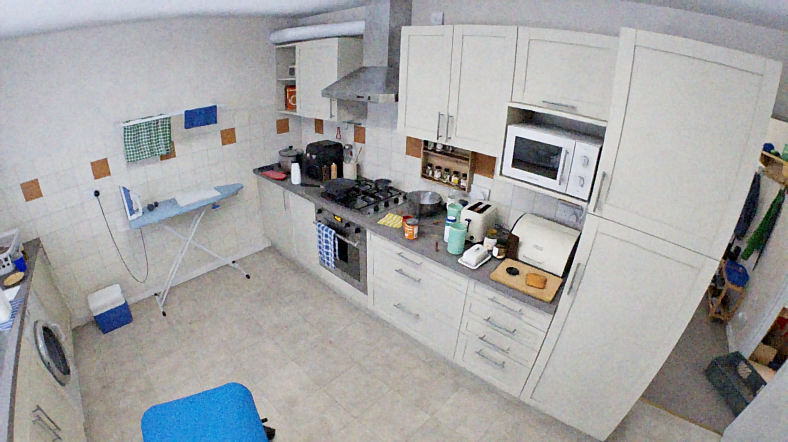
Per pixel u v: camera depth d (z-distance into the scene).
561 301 1.459
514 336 1.706
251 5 2.034
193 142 2.591
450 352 2.089
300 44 2.545
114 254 2.266
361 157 2.946
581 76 1.320
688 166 0.937
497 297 1.719
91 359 1.821
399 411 1.893
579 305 1.407
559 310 1.479
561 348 1.532
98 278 2.181
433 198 2.412
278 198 3.011
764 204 2.281
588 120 1.296
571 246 1.687
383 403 1.943
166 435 1.008
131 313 2.364
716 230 0.914
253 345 2.287
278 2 2.042
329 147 2.780
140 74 2.020
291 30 2.557
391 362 2.264
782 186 1.942
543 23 1.594
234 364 2.096
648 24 1.228
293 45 2.650
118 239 2.269
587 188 1.395
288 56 2.987
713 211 0.908
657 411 1.721
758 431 1.060
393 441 1.696
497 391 2.003
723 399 1.673
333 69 2.372
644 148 1.036
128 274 2.409
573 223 1.875
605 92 1.265
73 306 2.022
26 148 1.482
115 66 1.838
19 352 0.875
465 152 2.233
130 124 1.861
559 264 1.690
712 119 0.828
